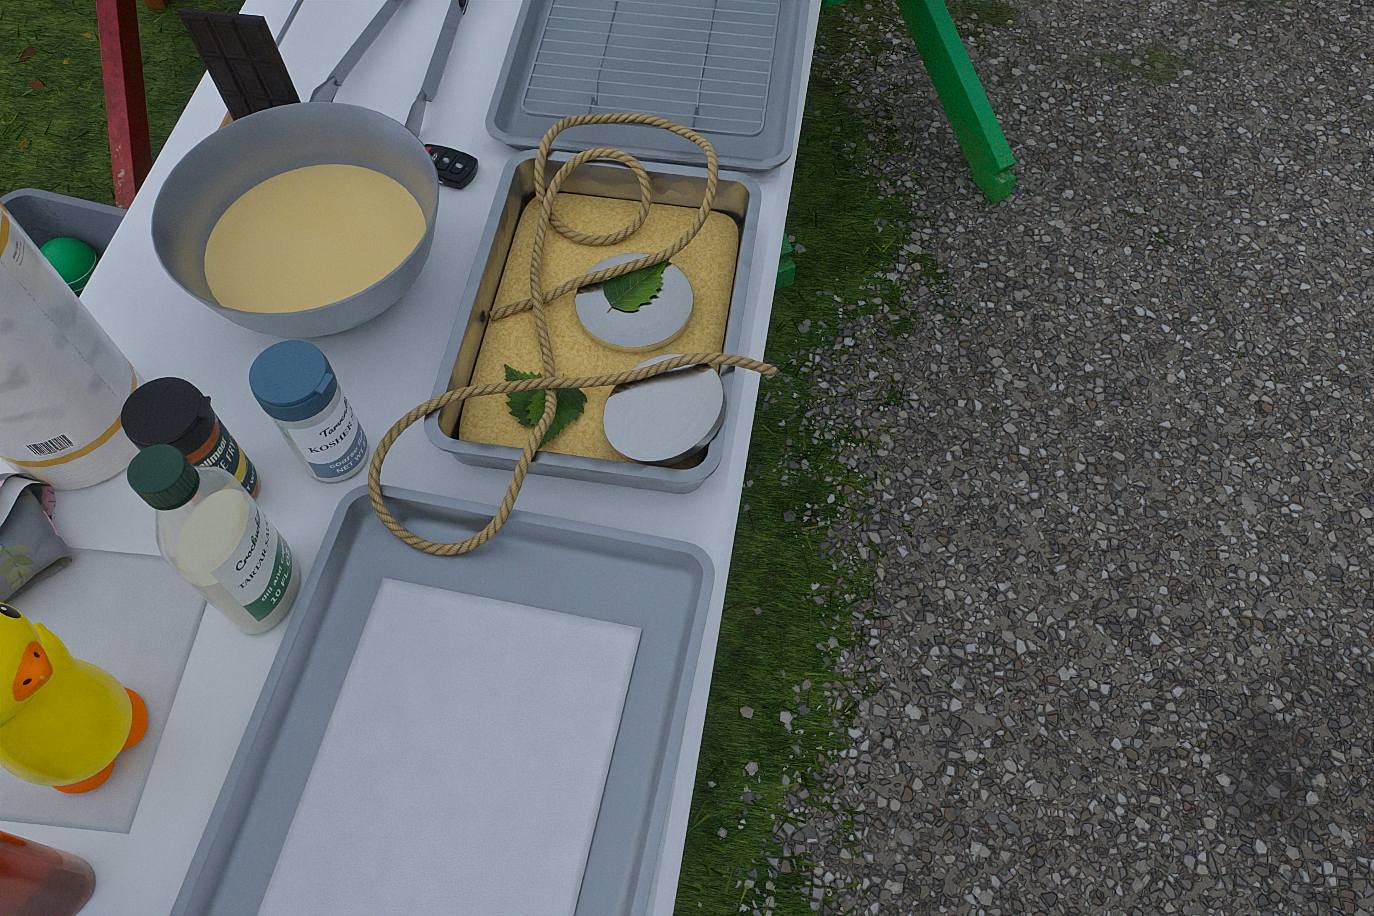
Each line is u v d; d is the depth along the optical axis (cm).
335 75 104.1
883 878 139.6
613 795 72.2
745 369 89.6
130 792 72.4
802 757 147.2
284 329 83.3
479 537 79.4
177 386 73.9
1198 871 140.2
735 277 90.6
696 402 81.6
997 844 141.7
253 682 76.2
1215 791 145.2
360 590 79.4
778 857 140.8
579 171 95.3
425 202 91.5
